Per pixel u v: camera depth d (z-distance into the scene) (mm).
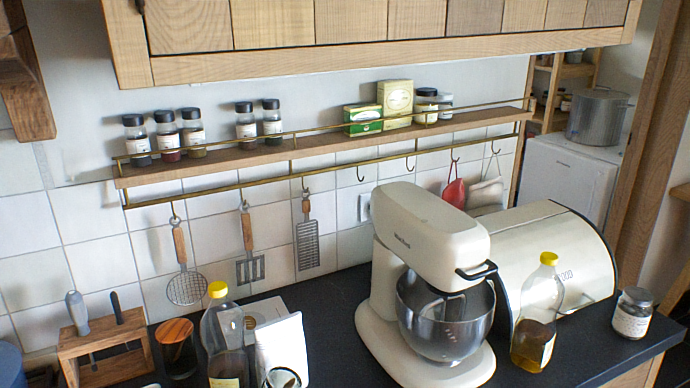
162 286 1111
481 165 1455
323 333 1104
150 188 1015
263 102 1032
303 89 1104
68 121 906
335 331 1110
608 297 1222
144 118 967
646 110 2020
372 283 1118
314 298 1229
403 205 941
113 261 1036
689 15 1816
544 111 3082
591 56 2895
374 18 762
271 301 1212
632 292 1060
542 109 3132
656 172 2045
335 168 1158
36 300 991
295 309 1187
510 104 1431
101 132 940
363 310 1124
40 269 972
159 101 968
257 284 1234
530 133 3121
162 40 632
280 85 1075
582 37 998
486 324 882
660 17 1910
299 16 705
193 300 1096
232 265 1179
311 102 1126
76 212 963
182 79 661
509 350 1047
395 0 767
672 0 1859
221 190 1041
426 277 881
